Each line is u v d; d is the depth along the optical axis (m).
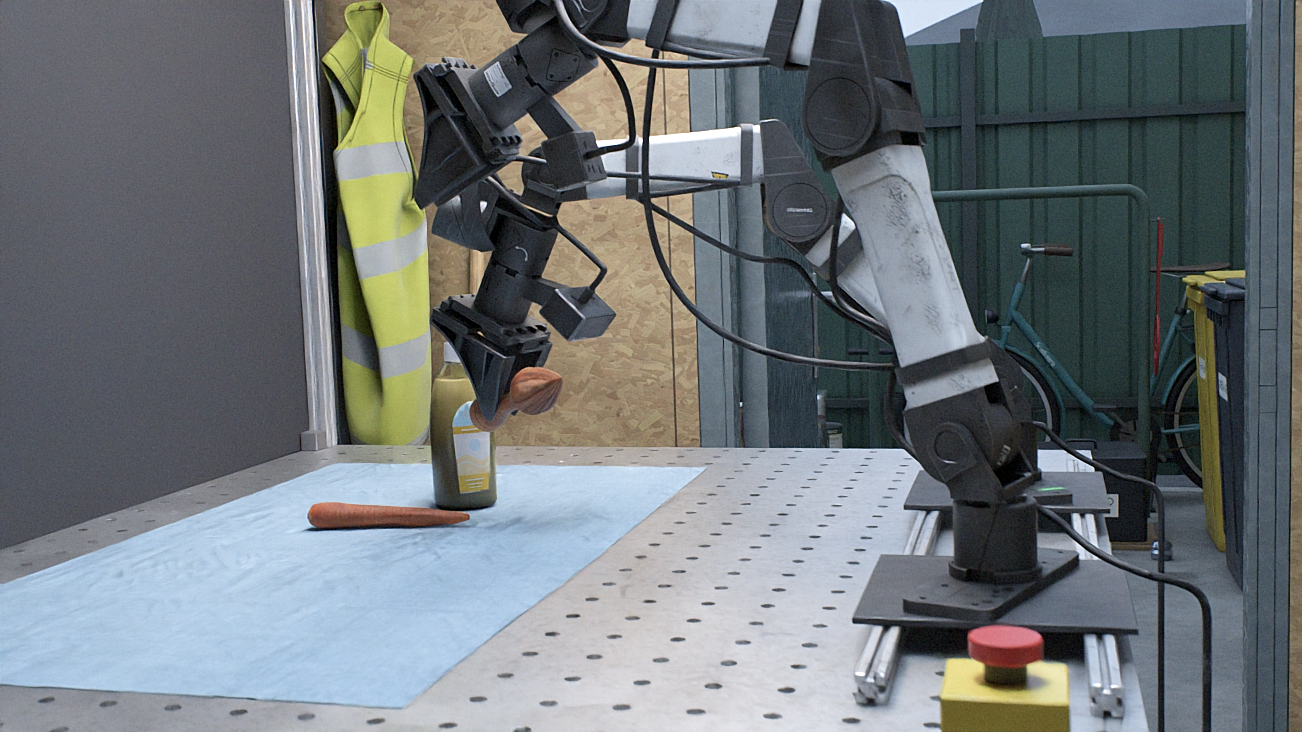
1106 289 6.007
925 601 1.033
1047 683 0.792
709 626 1.119
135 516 1.647
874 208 1.100
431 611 1.186
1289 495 2.144
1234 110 5.790
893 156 1.083
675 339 2.357
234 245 1.930
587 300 1.442
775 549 1.370
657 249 1.221
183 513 1.655
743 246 2.431
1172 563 4.792
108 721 0.948
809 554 1.345
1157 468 6.032
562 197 1.442
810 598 1.190
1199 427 5.601
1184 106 5.835
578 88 2.353
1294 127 2.089
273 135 2.031
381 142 2.321
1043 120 5.979
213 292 1.880
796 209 1.428
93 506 1.639
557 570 1.314
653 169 1.447
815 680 0.980
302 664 1.054
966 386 1.069
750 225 2.425
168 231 1.784
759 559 1.332
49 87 1.572
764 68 2.458
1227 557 4.692
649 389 2.377
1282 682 2.174
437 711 0.944
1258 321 2.129
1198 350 5.149
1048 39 5.960
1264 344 2.130
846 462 1.836
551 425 2.428
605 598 1.213
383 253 2.297
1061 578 1.122
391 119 2.327
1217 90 5.817
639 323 2.370
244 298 1.954
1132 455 5.016
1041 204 6.052
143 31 1.738
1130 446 5.203
